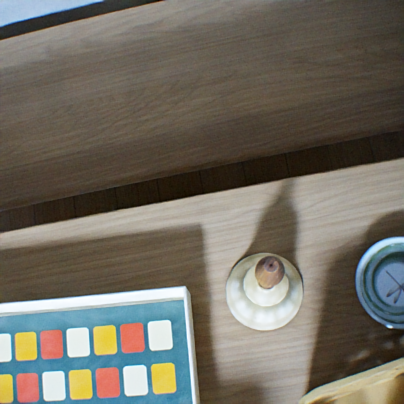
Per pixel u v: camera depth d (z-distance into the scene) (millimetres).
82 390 652
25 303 639
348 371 620
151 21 1091
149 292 622
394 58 1002
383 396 605
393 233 648
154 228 692
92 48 1096
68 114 1070
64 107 1074
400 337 619
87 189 1037
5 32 1223
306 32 1039
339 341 629
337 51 1021
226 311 656
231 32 1061
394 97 985
